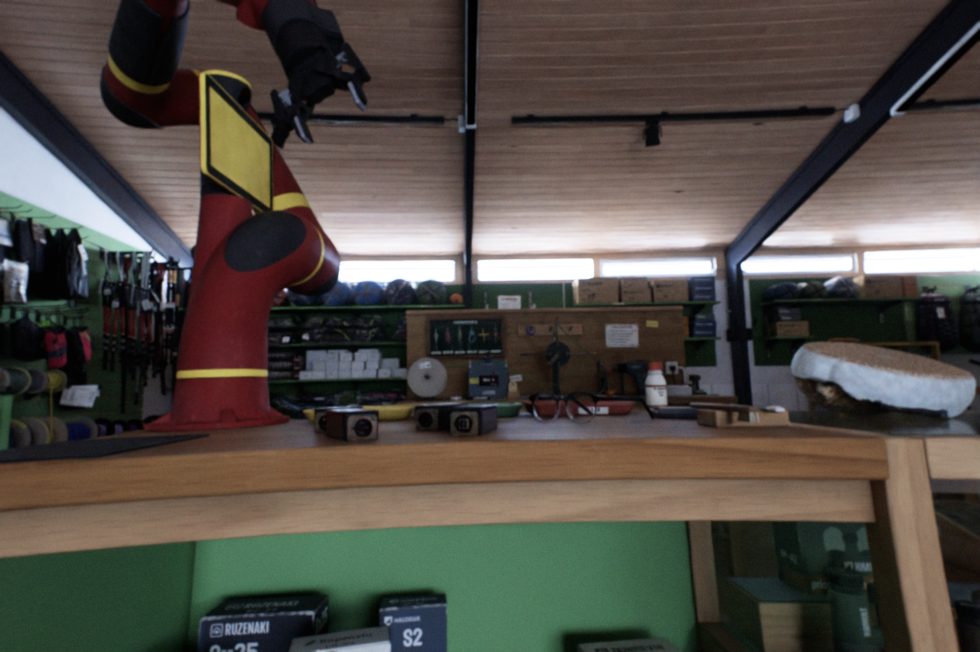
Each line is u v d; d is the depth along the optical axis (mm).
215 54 3410
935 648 603
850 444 608
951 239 5764
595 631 1099
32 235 3480
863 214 5260
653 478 597
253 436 760
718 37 3416
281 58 892
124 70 1070
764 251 5761
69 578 762
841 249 5795
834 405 941
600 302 5341
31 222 3492
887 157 4532
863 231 5536
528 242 5444
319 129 3963
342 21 3212
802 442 606
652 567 1115
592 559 1111
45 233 3671
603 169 4458
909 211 5258
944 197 5086
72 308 3898
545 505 619
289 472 580
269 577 1083
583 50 3431
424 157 4250
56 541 595
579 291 5345
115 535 598
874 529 637
